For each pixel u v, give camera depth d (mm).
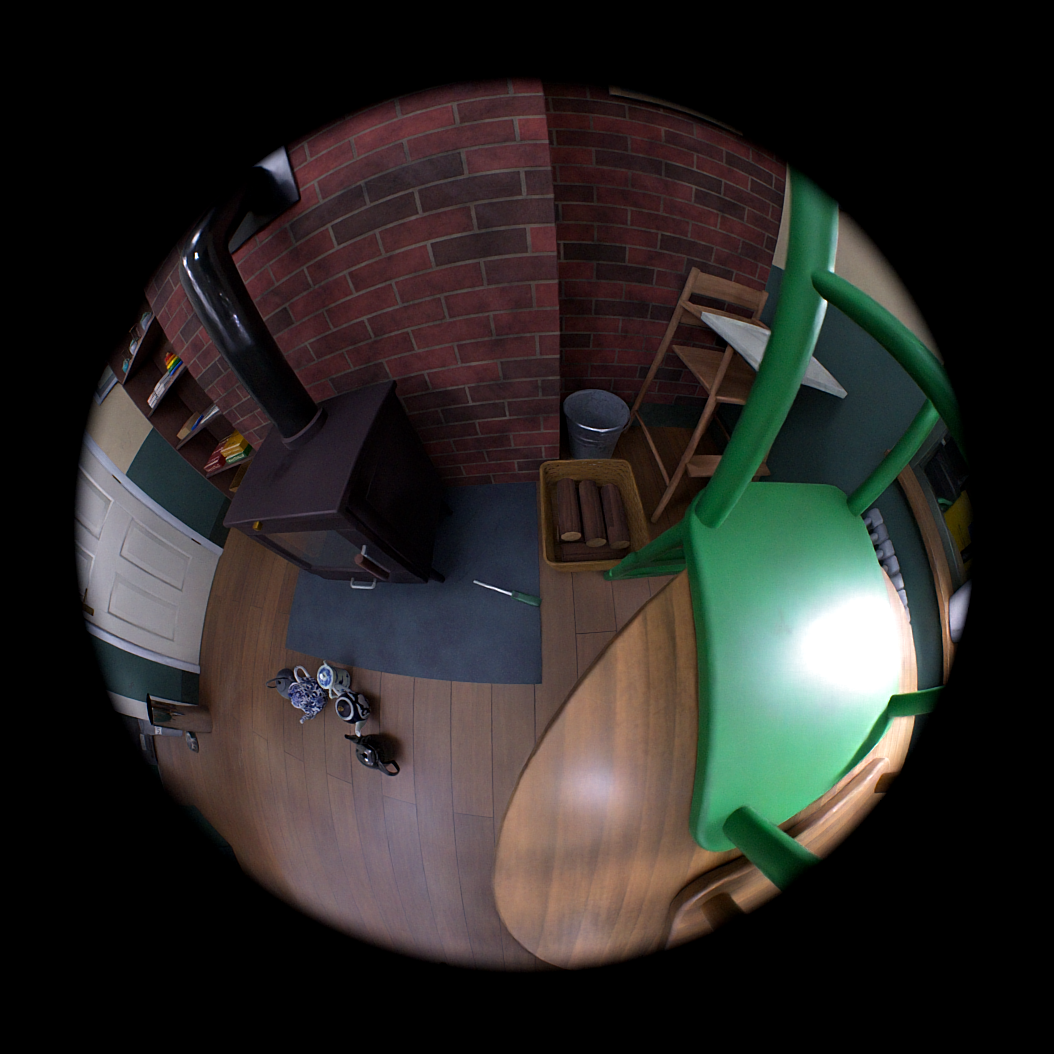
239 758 580
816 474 603
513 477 1199
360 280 435
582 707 201
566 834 139
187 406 777
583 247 607
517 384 784
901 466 117
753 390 129
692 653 210
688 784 148
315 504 452
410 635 942
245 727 690
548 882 107
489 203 315
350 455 505
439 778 680
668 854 107
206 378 488
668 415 1270
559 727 194
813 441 593
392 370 702
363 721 729
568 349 990
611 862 114
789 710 139
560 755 181
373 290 470
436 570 1061
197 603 948
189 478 925
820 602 179
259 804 453
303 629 963
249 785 504
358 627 964
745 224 352
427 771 693
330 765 671
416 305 533
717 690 167
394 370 703
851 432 412
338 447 525
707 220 404
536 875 113
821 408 519
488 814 605
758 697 154
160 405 543
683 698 192
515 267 466
